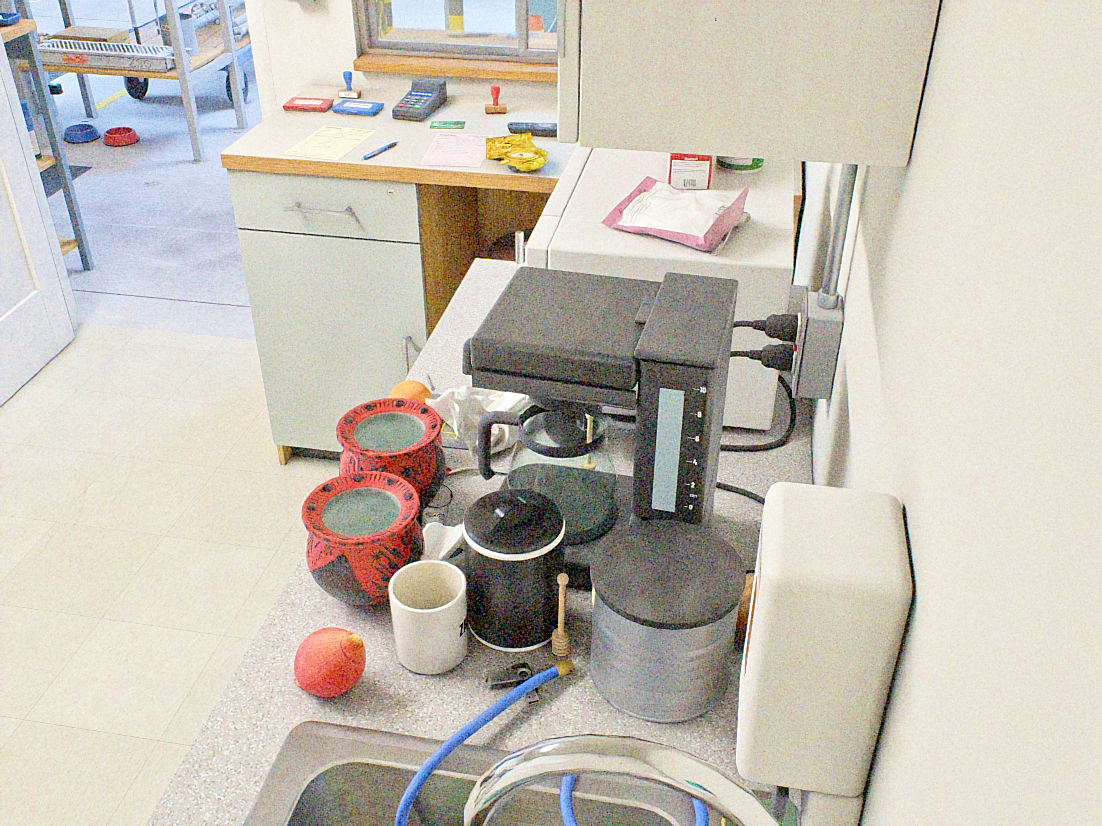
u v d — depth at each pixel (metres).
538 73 2.794
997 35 0.628
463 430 1.530
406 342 2.651
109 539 2.756
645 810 1.019
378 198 2.497
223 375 3.436
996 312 0.557
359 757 1.063
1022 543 0.469
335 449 2.933
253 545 2.736
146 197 4.694
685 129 0.921
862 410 1.034
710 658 1.069
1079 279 0.431
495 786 0.660
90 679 2.360
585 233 1.474
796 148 0.912
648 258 1.418
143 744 2.212
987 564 0.523
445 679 1.151
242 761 1.062
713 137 0.920
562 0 0.881
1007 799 0.454
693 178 1.597
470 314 1.850
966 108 0.694
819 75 0.877
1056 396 0.444
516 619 1.156
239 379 3.415
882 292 0.984
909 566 0.702
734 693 1.136
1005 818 0.454
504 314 1.162
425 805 1.076
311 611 1.238
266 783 1.036
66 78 6.185
